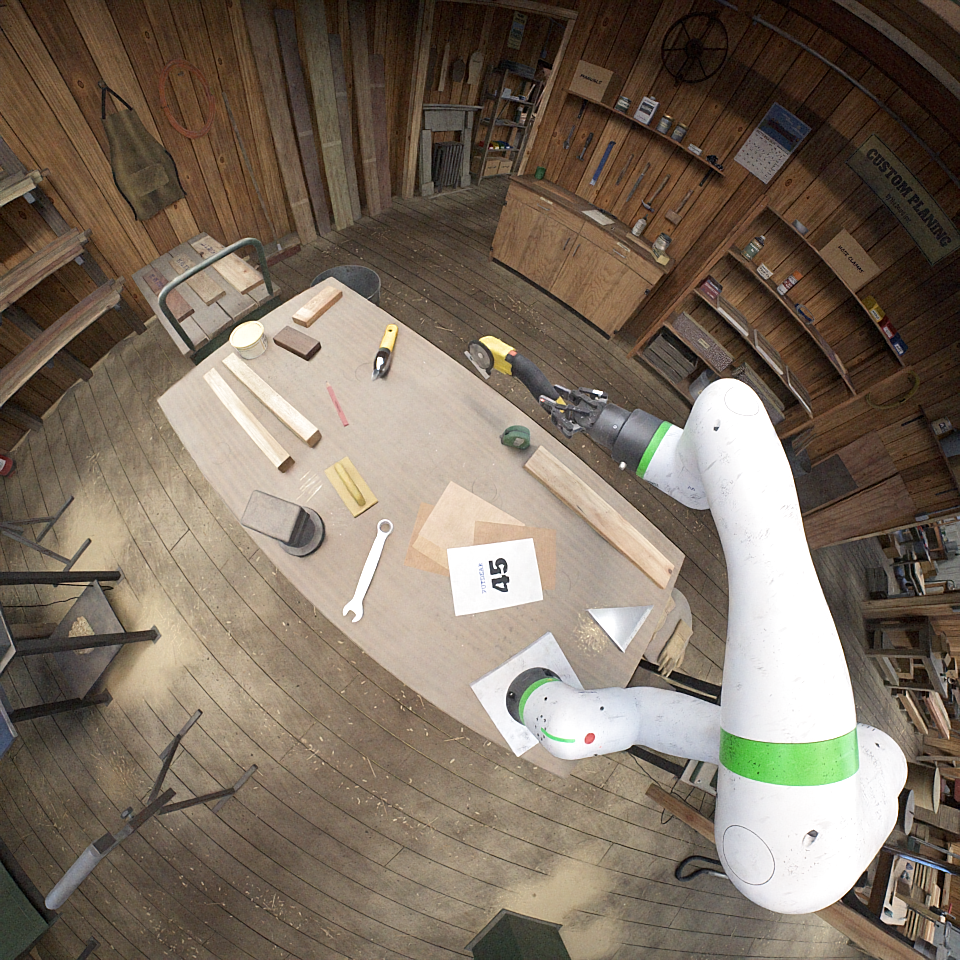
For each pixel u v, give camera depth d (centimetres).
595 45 91.4
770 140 82.0
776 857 7.3
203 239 127.2
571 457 91.4
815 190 84.0
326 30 89.4
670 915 76.2
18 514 90.3
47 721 59.3
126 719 79.6
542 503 83.9
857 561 249.9
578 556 80.3
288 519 50.2
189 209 135.8
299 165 164.0
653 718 40.3
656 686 130.5
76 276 95.8
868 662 192.2
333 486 73.8
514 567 75.6
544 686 54.9
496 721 59.0
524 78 229.9
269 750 98.3
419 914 71.8
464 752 118.3
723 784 14.2
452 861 90.1
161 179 101.5
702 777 65.1
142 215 108.0
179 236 144.3
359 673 124.4
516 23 154.2
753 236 131.5
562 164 176.7
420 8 101.7
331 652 125.5
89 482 116.0
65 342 93.5
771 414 183.2
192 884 51.6
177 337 103.3
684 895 83.4
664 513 193.1
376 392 86.0
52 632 76.1
